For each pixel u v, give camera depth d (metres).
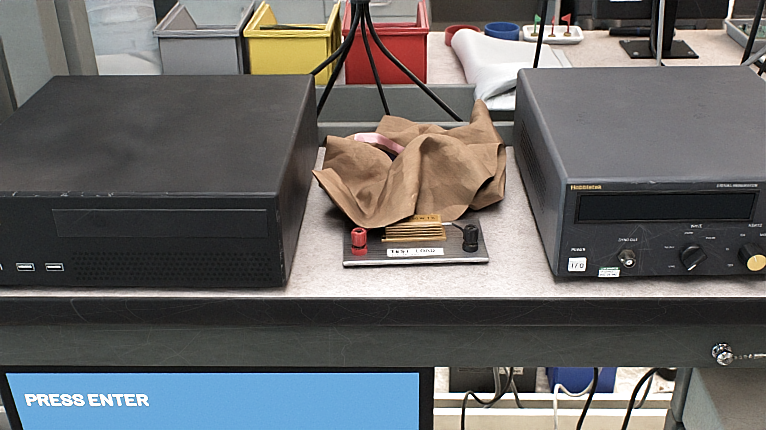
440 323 0.700
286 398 0.886
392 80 1.081
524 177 0.836
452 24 4.369
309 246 0.762
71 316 0.706
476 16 4.284
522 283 0.703
